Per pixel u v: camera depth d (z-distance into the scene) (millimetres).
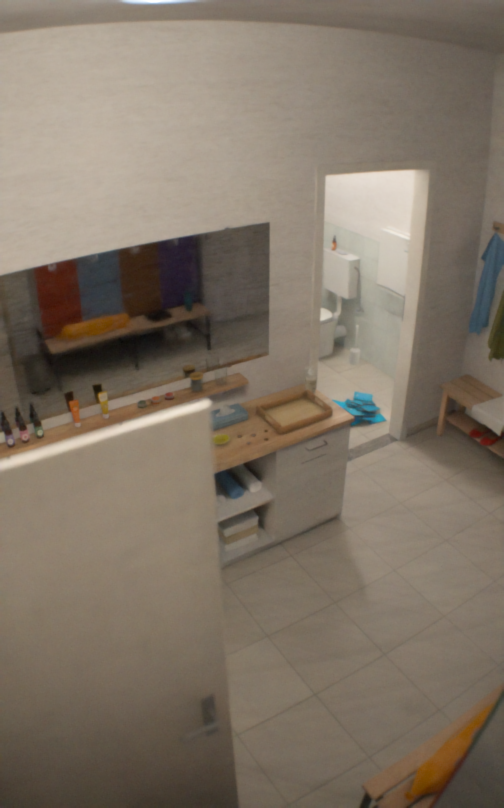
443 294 4222
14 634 1076
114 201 2686
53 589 1083
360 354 5874
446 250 4042
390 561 3554
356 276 5523
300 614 3211
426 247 3899
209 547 1261
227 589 3374
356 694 2734
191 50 2523
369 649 2983
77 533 1058
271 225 3209
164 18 2275
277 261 3334
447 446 4591
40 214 2520
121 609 1204
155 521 1147
